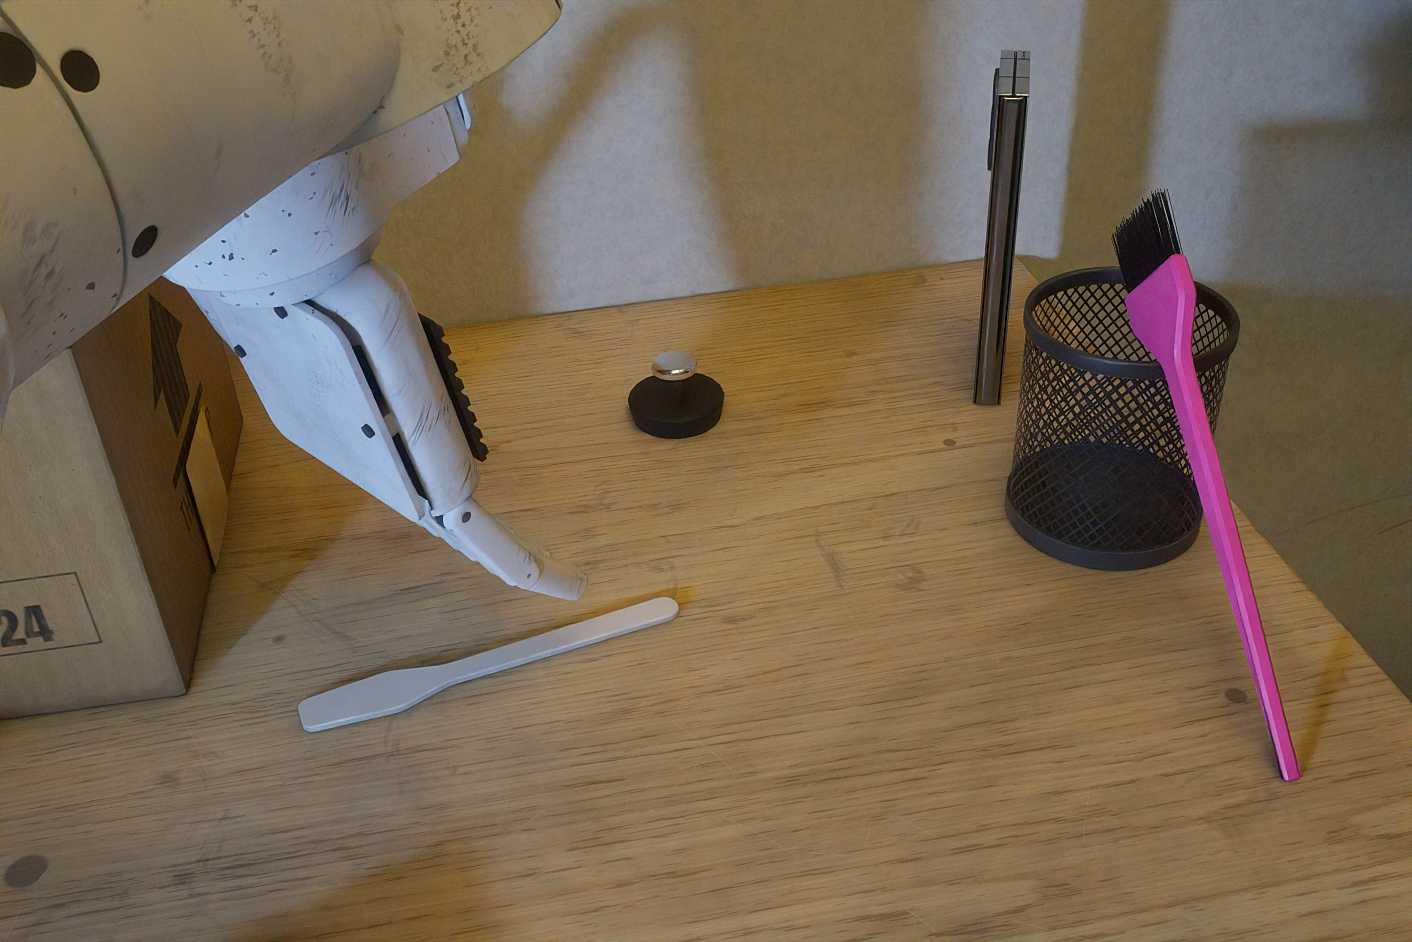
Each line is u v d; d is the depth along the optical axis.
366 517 0.625
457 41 0.264
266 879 0.459
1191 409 0.502
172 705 0.529
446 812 0.480
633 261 0.775
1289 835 0.459
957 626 0.550
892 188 0.782
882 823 0.469
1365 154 0.832
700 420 0.664
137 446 0.506
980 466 0.640
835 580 0.576
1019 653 0.536
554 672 0.536
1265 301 0.877
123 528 0.487
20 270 0.196
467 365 0.734
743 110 0.740
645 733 0.508
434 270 0.755
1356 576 1.031
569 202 0.749
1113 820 0.467
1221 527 0.493
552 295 0.777
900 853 0.458
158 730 0.518
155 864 0.466
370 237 0.392
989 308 0.651
